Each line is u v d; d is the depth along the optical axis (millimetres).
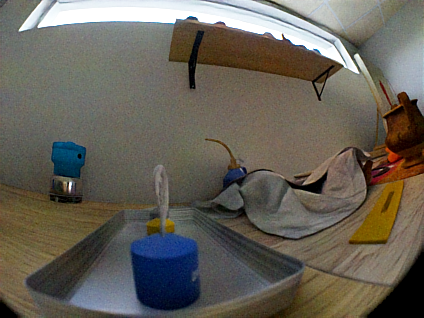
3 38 574
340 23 1337
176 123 609
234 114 675
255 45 638
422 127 117
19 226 101
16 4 705
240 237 104
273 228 152
